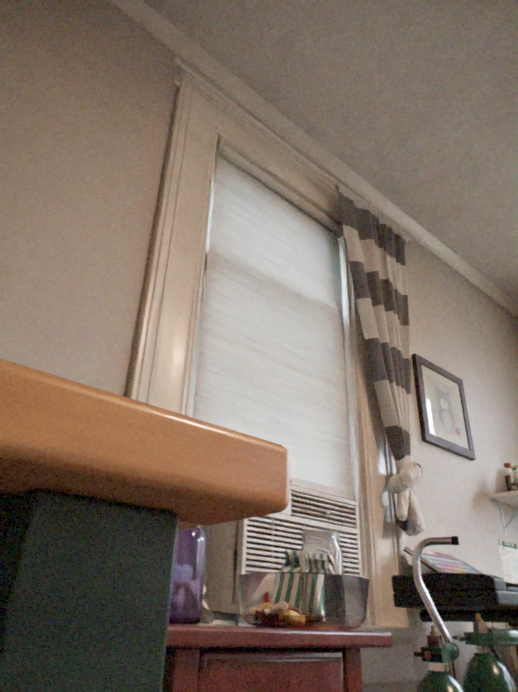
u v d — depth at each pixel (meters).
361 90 2.196
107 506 0.198
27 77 1.491
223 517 0.228
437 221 2.885
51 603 0.174
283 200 2.221
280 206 2.190
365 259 2.311
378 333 2.132
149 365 1.392
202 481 0.190
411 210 2.816
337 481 1.815
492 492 2.498
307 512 1.498
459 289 3.112
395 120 2.320
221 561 1.353
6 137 1.375
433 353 2.592
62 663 0.170
